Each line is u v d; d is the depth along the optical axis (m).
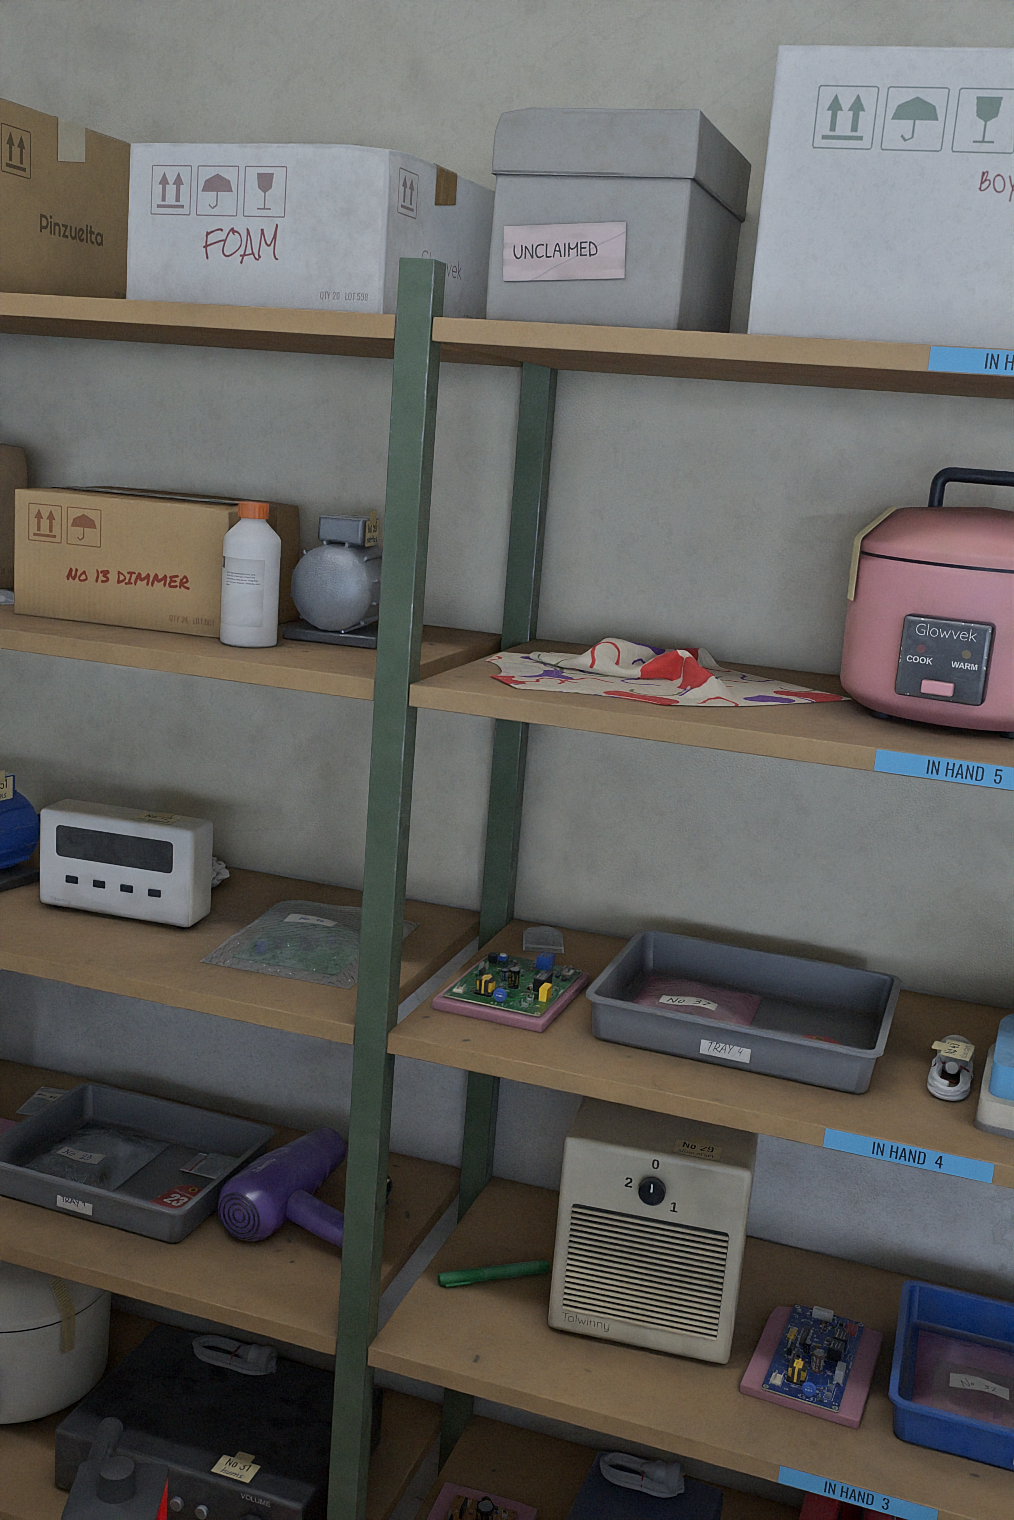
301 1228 1.779
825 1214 1.812
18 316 1.475
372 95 1.735
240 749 1.954
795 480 1.662
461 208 1.537
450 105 1.708
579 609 1.770
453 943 1.761
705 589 1.717
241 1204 1.718
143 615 1.605
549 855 1.841
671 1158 1.536
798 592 1.683
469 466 1.781
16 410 1.968
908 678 1.336
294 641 1.610
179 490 1.912
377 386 1.799
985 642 1.301
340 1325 1.565
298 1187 1.764
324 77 1.749
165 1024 2.074
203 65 1.795
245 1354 1.925
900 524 1.371
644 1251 1.560
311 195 1.419
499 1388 1.519
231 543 1.519
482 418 1.765
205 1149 1.943
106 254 1.710
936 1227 1.770
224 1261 1.698
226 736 1.957
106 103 1.845
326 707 1.902
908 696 1.360
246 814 1.969
